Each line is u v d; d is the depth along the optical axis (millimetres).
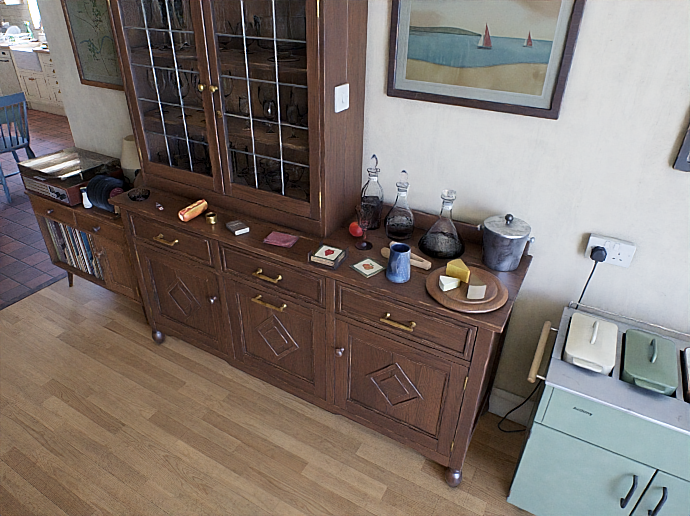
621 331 1602
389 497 1835
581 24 1378
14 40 6637
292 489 1857
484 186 1752
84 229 2541
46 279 3094
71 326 2686
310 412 2192
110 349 2529
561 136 1543
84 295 2949
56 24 2542
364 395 1899
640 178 1482
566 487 1546
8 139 4227
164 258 2160
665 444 1300
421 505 1809
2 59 6730
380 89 1785
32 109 6992
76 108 2789
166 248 2116
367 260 1692
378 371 1786
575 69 1438
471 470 1944
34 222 3801
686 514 1361
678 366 1457
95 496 1809
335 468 1942
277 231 1879
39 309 2816
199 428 2100
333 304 1735
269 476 1904
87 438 2038
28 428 2073
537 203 1682
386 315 1617
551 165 1600
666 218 1495
